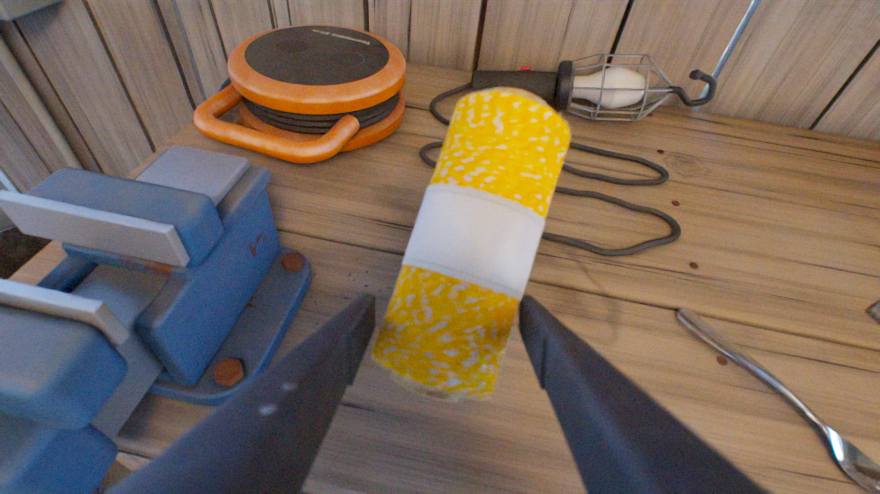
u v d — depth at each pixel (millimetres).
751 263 451
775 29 590
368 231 435
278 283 361
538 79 597
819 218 514
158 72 825
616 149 581
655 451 70
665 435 75
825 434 319
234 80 482
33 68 874
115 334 204
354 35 568
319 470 282
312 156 442
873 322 410
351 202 463
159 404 301
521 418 317
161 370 285
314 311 364
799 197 541
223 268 298
